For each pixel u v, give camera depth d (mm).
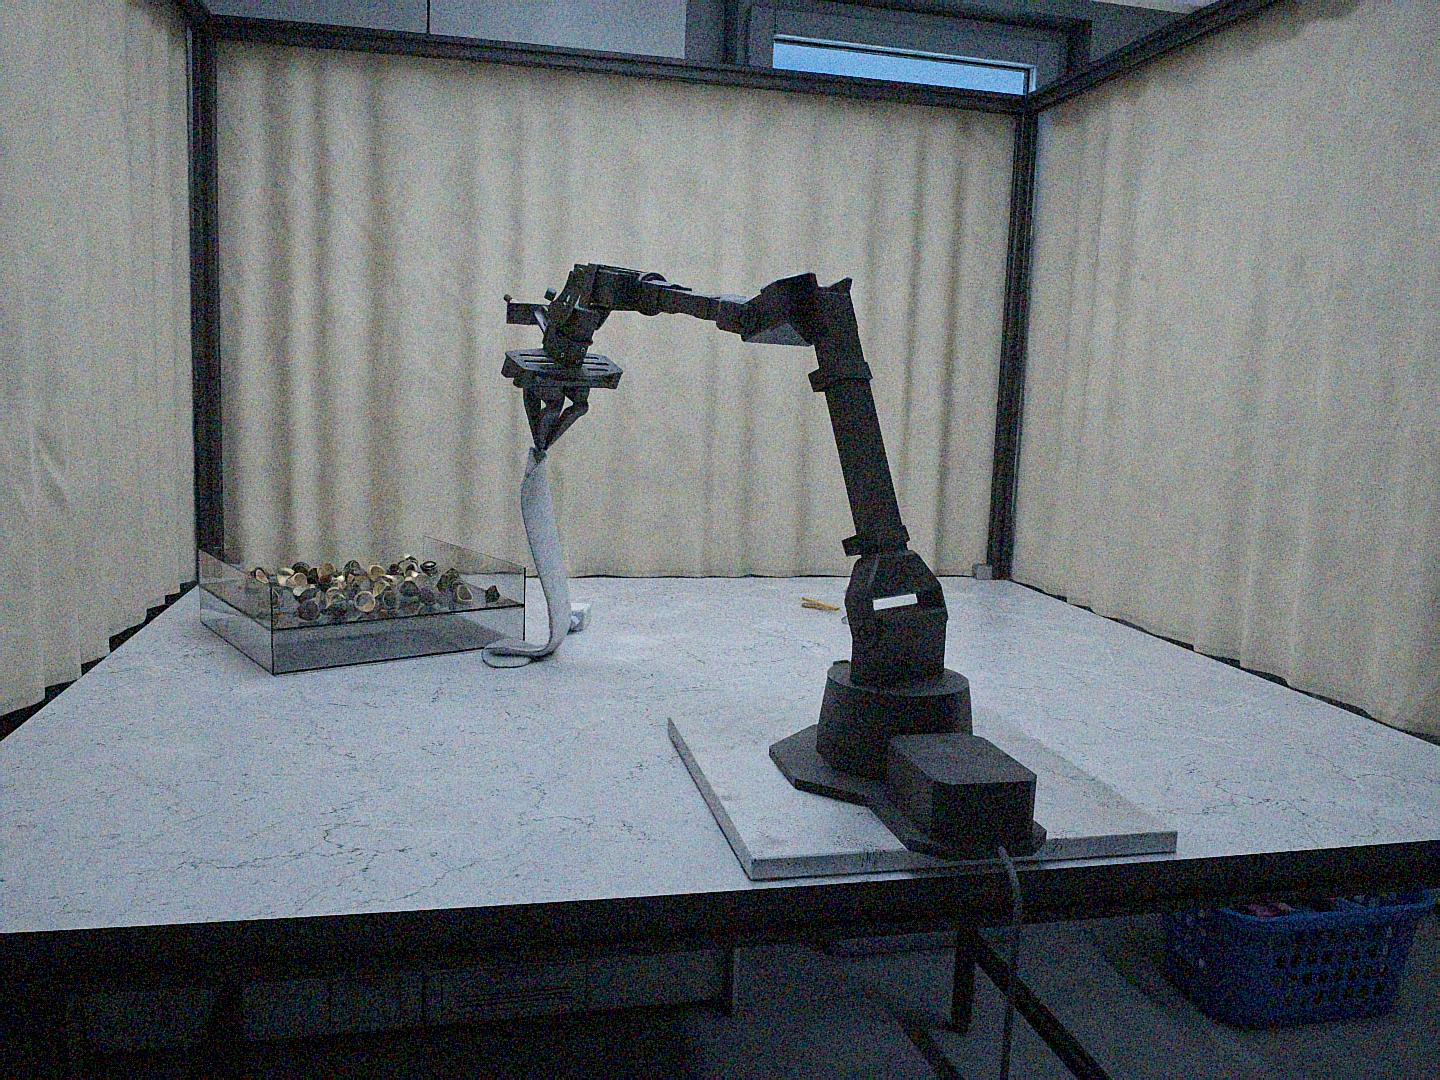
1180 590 1648
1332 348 1341
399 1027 2160
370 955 750
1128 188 1784
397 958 750
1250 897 897
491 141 1872
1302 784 1045
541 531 1377
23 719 2339
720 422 2026
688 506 2022
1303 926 2223
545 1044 2156
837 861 813
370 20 2113
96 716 1108
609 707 1212
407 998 2156
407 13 2127
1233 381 1523
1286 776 1066
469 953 760
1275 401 1444
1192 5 1513
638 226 1932
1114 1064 2156
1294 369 1420
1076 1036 2248
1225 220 1549
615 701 1235
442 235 1881
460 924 745
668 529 2032
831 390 999
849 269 2035
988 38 2843
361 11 2107
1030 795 821
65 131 1221
